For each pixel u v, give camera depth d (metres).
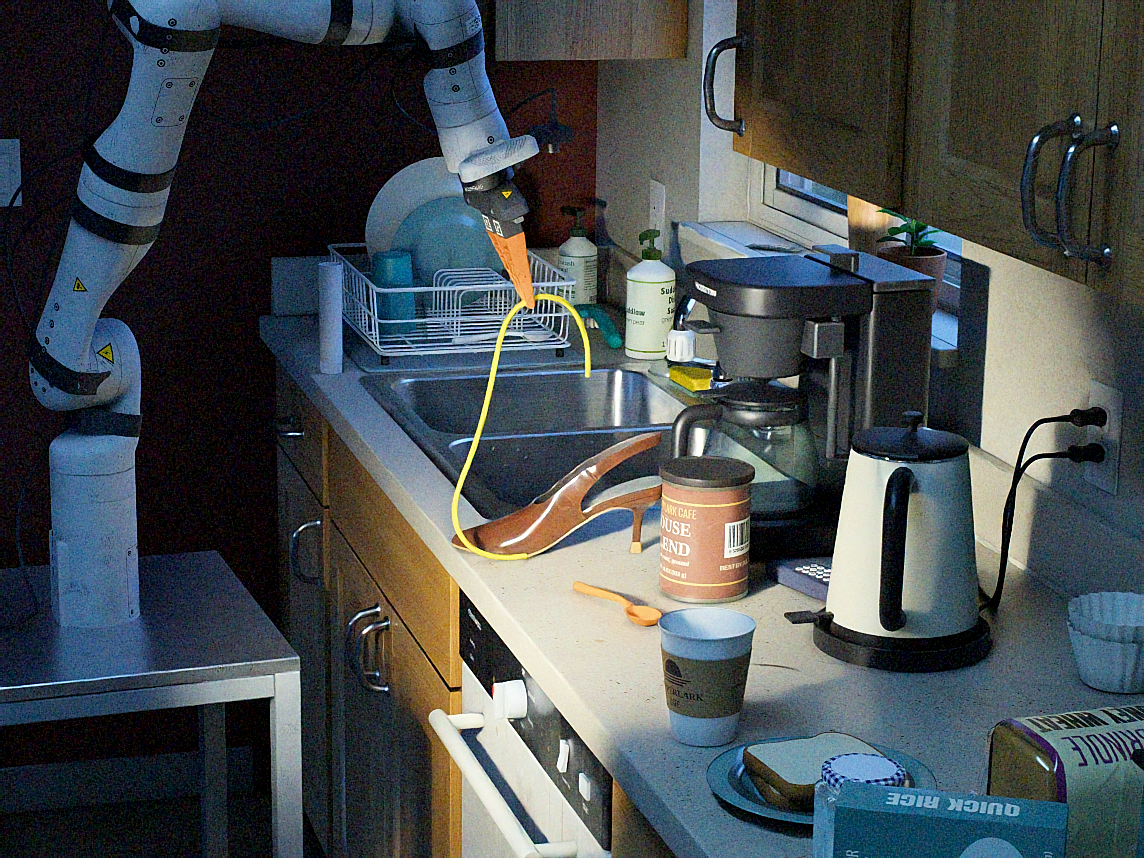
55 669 2.513
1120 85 1.871
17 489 4.217
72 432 2.637
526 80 4.302
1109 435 2.599
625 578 2.719
